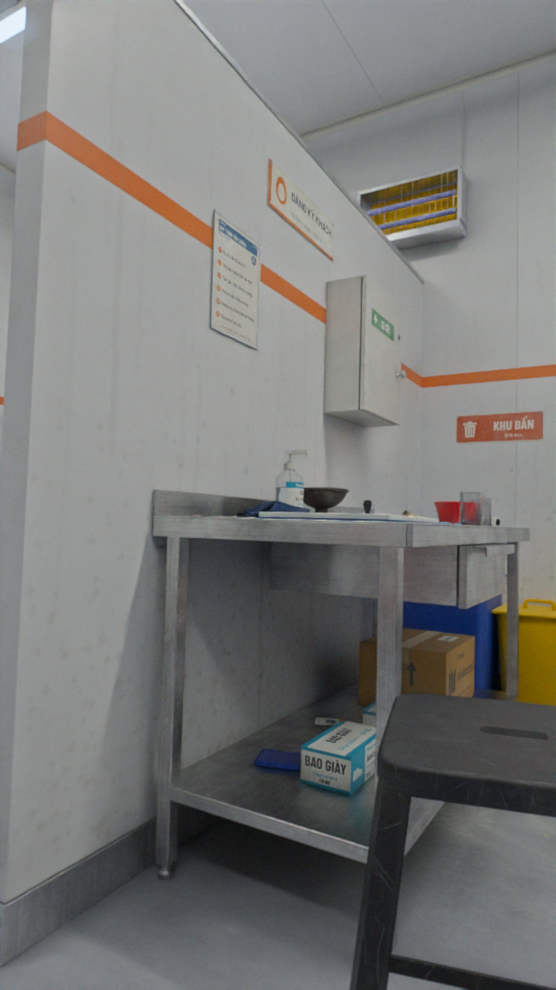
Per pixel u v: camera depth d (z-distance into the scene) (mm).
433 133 3168
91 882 1237
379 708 1112
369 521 1132
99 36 1270
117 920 1195
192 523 1336
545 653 2437
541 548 2785
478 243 3016
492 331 2955
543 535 2784
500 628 2530
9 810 1084
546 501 2787
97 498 1260
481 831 1589
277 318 1885
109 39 1294
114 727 1298
